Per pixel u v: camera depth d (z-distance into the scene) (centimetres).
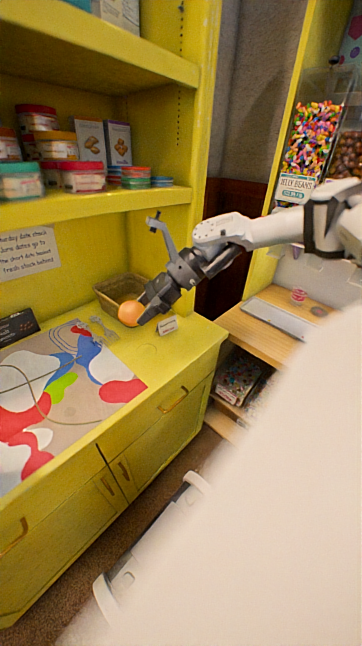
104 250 85.6
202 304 168.6
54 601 75.2
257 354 78.0
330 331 11.3
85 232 76.4
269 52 80.9
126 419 54.5
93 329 77.8
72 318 82.2
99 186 43.3
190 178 57.7
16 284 67.0
